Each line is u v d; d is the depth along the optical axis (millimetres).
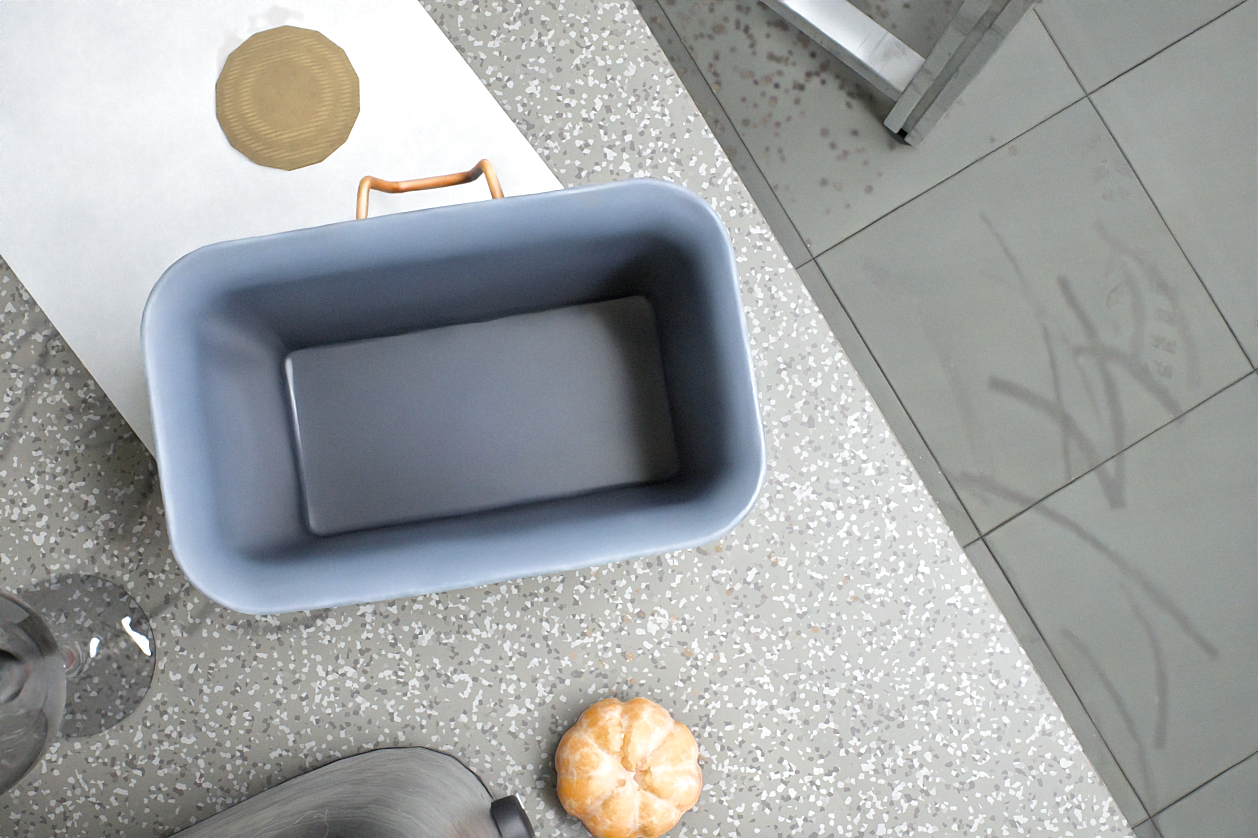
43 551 781
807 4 1574
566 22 794
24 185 789
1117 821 776
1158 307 1699
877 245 1702
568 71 793
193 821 775
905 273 1700
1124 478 1690
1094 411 1694
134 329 786
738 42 1712
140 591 781
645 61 793
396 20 793
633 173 790
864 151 1707
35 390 785
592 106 792
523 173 789
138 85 791
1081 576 1685
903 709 778
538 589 781
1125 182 1706
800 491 783
